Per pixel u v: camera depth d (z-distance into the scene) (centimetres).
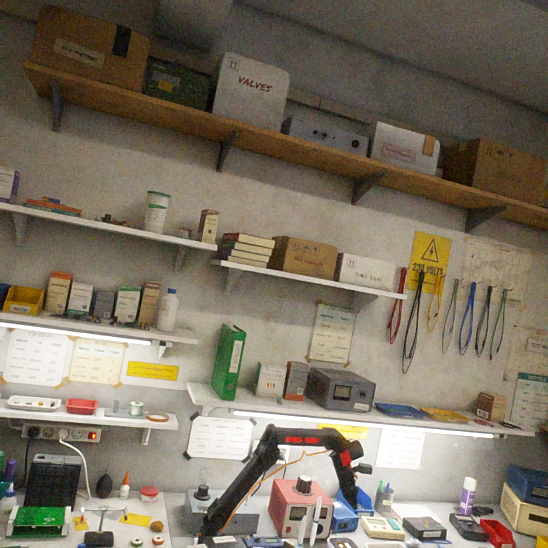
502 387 242.2
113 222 166.8
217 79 167.7
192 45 185.8
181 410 193.8
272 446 159.8
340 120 208.7
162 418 184.9
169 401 192.2
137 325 172.9
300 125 176.1
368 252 215.8
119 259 183.9
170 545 157.9
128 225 167.4
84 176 178.8
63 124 175.8
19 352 174.8
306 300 207.9
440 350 229.9
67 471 165.8
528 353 246.1
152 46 181.0
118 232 171.8
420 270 224.2
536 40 181.2
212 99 171.0
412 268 222.8
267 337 203.3
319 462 213.5
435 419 204.3
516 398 244.6
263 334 202.7
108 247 182.5
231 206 196.0
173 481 194.2
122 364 185.8
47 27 147.3
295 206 204.3
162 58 182.3
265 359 203.5
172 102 162.4
